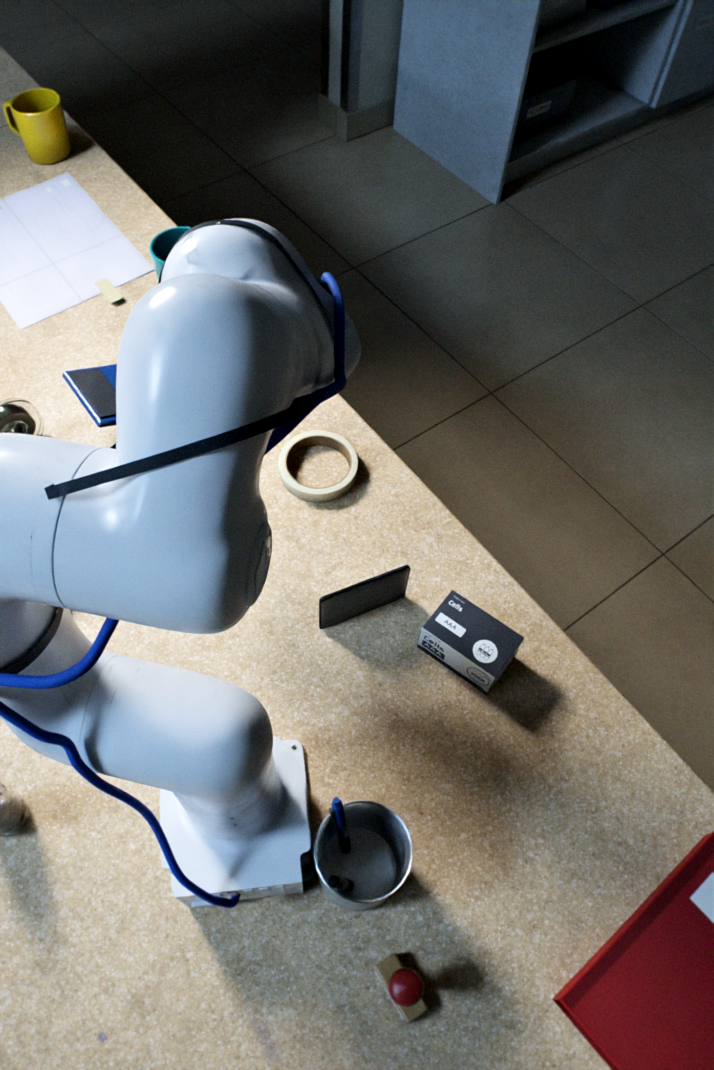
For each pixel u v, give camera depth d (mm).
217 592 337
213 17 3124
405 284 2263
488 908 687
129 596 341
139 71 2884
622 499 1873
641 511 1856
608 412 2019
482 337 2154
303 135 2665
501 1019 640
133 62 2920
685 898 671
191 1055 621
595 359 2120
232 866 633
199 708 491
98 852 705
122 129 2671
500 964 662
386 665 810
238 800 521
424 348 2126
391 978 604
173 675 512
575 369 2098
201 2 3196
